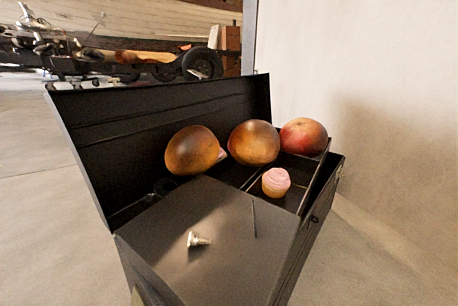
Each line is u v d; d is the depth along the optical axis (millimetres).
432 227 530
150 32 4241
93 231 601
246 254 241
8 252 563
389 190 591
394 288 463
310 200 710
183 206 319
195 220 291
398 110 535
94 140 347
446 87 460
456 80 448
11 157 1068
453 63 448
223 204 322
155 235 269
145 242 260
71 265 513
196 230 274
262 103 722
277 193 390
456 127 459
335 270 488
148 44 4337
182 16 4357
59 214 674
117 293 449
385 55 541
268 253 243
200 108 521
